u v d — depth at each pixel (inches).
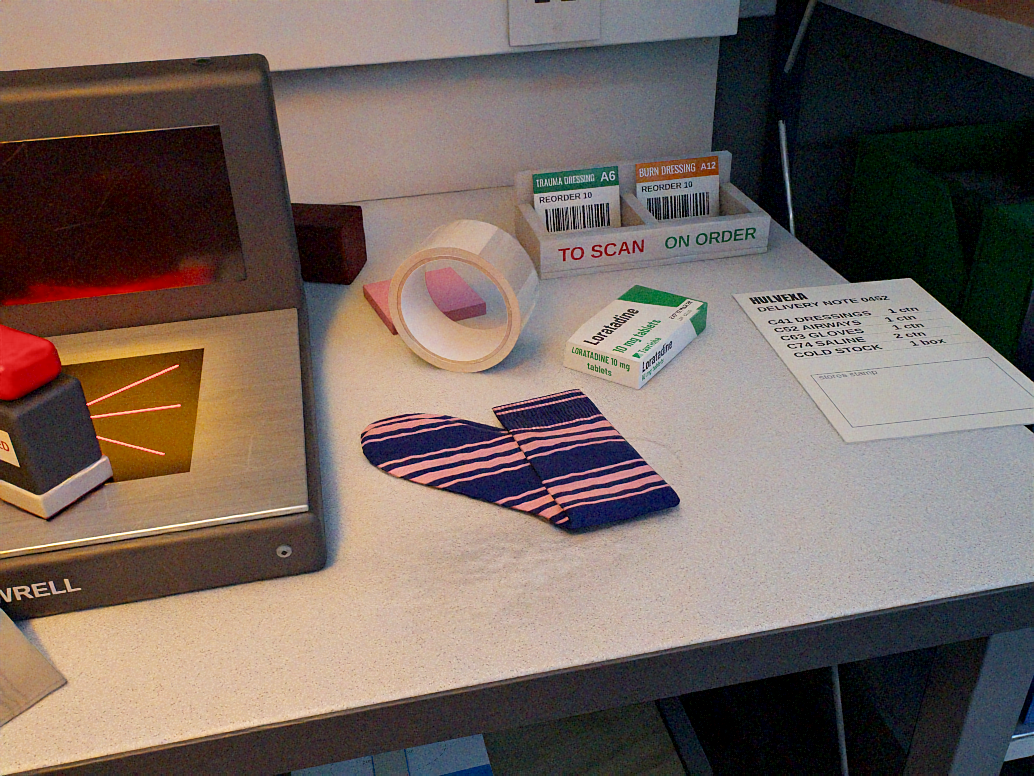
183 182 25.02
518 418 24.49
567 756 48.54
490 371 26.91
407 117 37.23
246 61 24.98
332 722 17.08
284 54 33.69
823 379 25.91
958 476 22.25
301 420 22.00
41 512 19.06
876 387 25.49
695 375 26.40
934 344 27.33
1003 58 26.60
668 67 38.40
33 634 18.86
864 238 41.46
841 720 41.44
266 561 19.58
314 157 37.25
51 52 32.16
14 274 25.10
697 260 32.72
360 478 22.85
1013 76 42.79
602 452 22.80
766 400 25.23
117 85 23.91
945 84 42.29
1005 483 21.99
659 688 18.47
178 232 25.50
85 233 25.04
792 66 38.04
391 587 19.66
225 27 32.87
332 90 36.15
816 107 41.55
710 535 20.74
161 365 24.32
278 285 26.70
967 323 35.47
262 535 19.23
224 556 19.30
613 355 25.77
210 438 21.48
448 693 17.37
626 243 31.82
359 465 23.29
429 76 36.63
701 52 38.38
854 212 41.96
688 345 27.83
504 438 23.71
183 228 25.49
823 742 52.04
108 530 18.86
